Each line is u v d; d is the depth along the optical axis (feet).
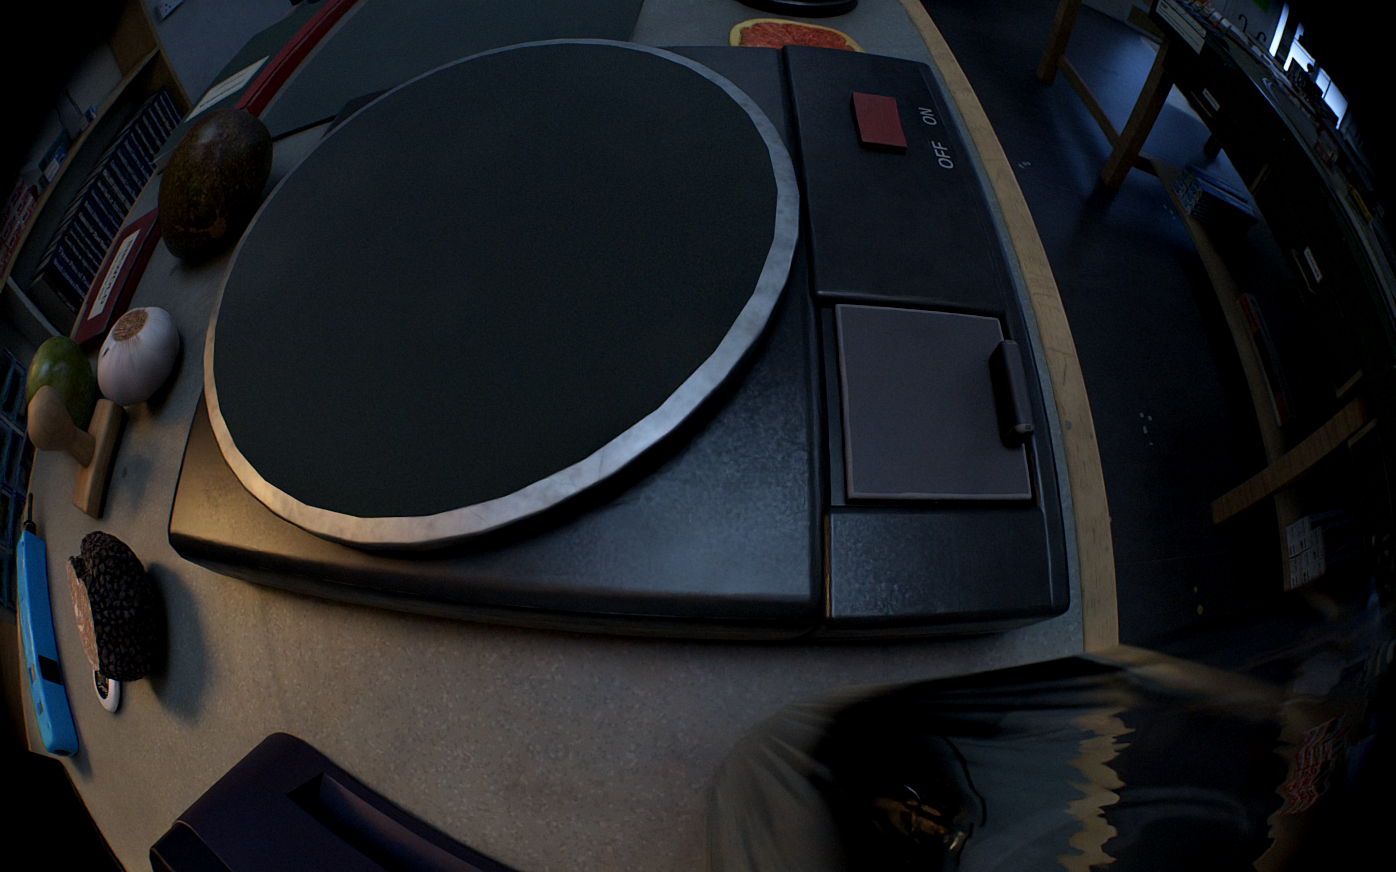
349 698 0.513
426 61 0.909
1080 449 0.590
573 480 0.415
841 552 0.429
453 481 0.416
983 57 5.744
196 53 3.278
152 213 0.802
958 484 0.444
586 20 0.919
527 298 0.471
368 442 0.429
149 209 0.898
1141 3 6.591
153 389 0.621
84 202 2.118
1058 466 0.584
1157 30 7.067
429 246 0.500
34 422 0.397
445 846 0.440
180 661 0.514
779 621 0.423
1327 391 3.187
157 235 0.816
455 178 0.534
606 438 0.424
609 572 0.429
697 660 0.529
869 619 0.412
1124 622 3.301
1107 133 4.617
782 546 0.432
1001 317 0.506
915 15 0.955
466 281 0.482
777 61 0.656
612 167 0.526
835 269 0.520
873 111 0.591
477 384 0.444
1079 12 7.060
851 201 0.553
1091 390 3.957
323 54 1.017
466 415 0.434
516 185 0.523
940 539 0.429
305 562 0.436
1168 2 2.387
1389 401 1.169
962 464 0.450
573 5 0.954
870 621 0.412
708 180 0.514
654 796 0.483
